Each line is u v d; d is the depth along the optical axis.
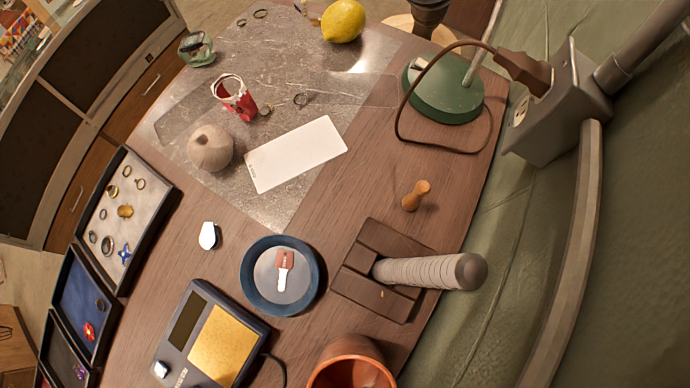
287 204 0.340
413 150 0.368
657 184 0.074
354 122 0.383
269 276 0.304
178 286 0.299
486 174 0.357
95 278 0.275
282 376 0.265
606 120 0.131
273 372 0.266
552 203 0.178
